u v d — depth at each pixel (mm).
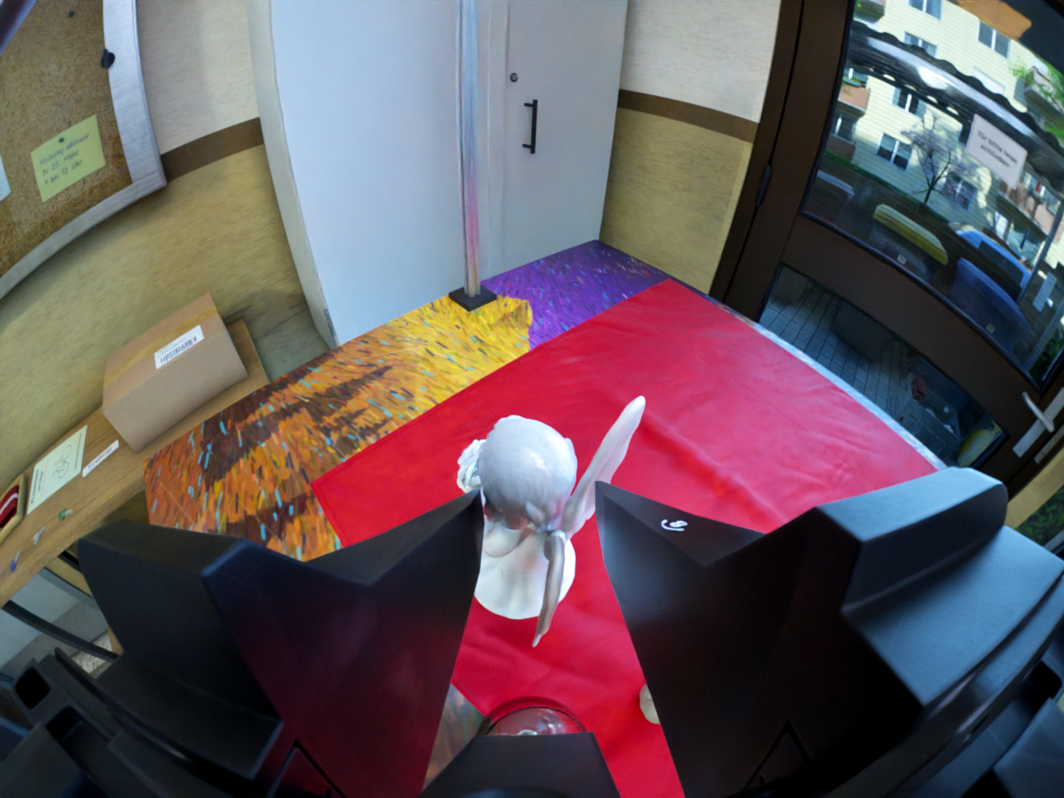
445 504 85
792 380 549
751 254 909
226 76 406
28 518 317
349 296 697
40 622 294
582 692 270
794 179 708
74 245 353
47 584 530
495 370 530
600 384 516
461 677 277
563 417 478
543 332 594
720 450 450
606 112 833
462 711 257
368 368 527
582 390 510
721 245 952
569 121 783
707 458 433
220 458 407
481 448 88
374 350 554
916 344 639
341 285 671
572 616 318
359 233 633
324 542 352
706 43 632
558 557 76
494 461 84
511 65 594
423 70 502
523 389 508
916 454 446
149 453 468
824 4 366
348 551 55
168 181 451
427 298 841
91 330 458
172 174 449
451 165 672
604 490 87
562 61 652
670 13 631
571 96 735
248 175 570
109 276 447
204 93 398
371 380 511
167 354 474
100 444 464
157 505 348
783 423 484
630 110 908
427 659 57
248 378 596
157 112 352
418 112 554
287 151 457
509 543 106
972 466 591
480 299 630
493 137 686
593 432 463
